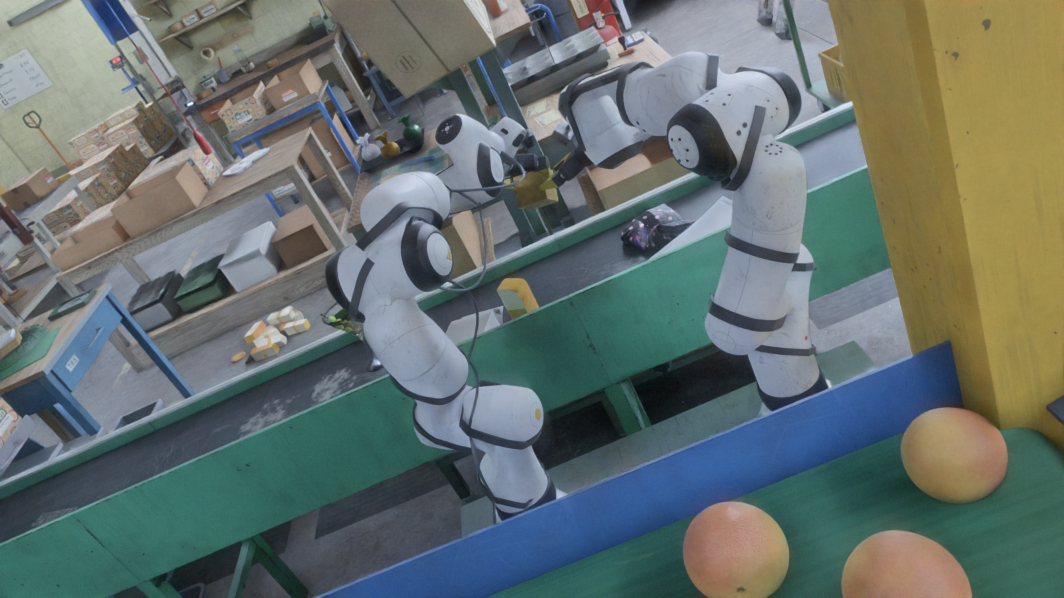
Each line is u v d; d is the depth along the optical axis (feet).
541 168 5.846
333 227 15.289
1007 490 2.801
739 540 2.695
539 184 6.043
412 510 9.323
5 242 21.771
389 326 4.113
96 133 34.154
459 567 3.310
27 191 24.761
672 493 3.232
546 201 6.095
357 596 3.330
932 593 2.310
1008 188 2.516
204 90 24.095
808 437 3.162
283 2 24.687
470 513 5.823
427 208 4.376
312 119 25.337
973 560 2.652
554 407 6.196
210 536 6.467
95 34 40.335
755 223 4.041
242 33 24.924
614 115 5.089
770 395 4.855
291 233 15.442
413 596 3.363
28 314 21.612
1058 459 2.857
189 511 6.323
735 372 8.924
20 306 22.143
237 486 6.253
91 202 28.903
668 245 6.170
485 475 4.878
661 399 9.075
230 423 7.073
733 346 4.386
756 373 4.835
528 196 6.095
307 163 19.590
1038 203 2.553
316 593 8.867
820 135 6.825
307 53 22.916
